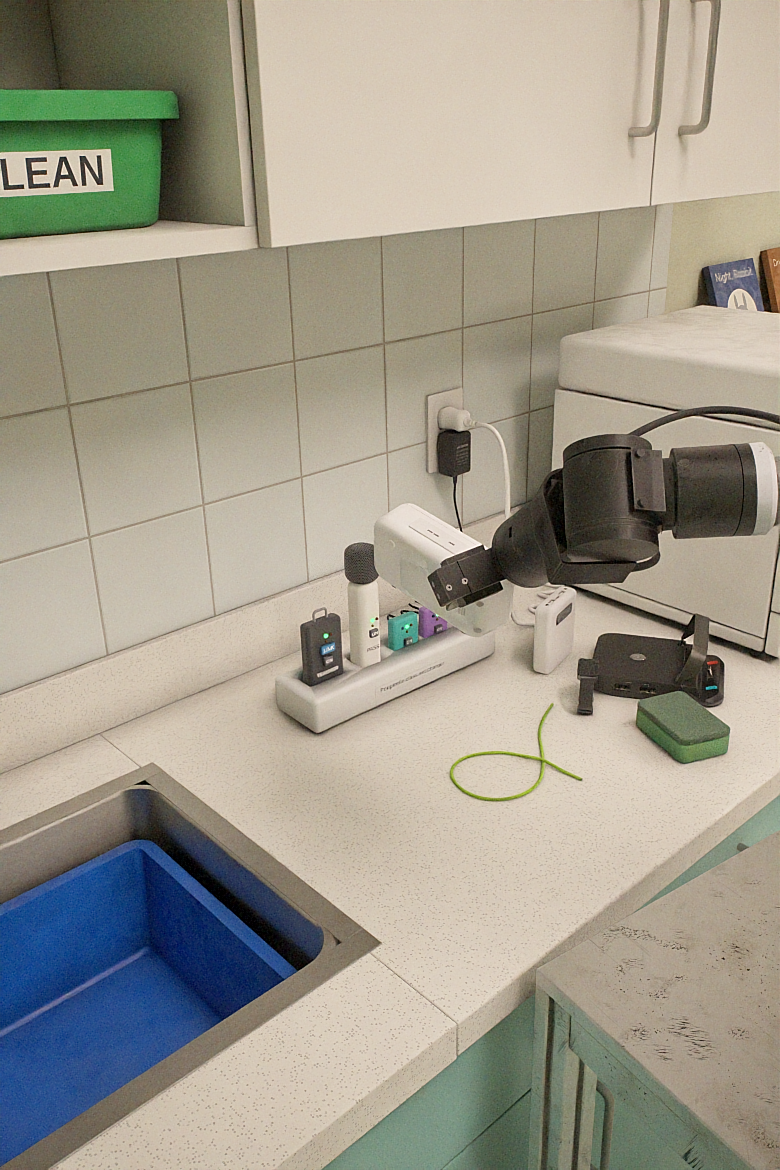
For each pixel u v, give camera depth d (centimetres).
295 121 80.5
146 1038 102.1
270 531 131.1
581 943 85.7
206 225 84.6
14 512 107.2
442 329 141.4
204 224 85.6
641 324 148.3
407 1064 77.3
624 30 103.0
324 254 124.4
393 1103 77.6
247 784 110.9
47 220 77.9
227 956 99.6
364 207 87.5
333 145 83.5
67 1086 97.2
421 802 107.1
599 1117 112.4
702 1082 73.0
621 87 105.1
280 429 127.5
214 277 115.1
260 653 134.7
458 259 139.7
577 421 143.8
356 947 88.1
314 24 79.2
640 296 170.0
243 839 102.0
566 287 156.6
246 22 76.7
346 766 113.6
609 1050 77.3
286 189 81.7
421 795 108.2
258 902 98.5
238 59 77.9
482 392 150.6
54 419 107.2
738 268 186.1
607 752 114.8
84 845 108.8
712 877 92.7
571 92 100.4
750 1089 72.4
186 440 118.8
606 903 92.5
